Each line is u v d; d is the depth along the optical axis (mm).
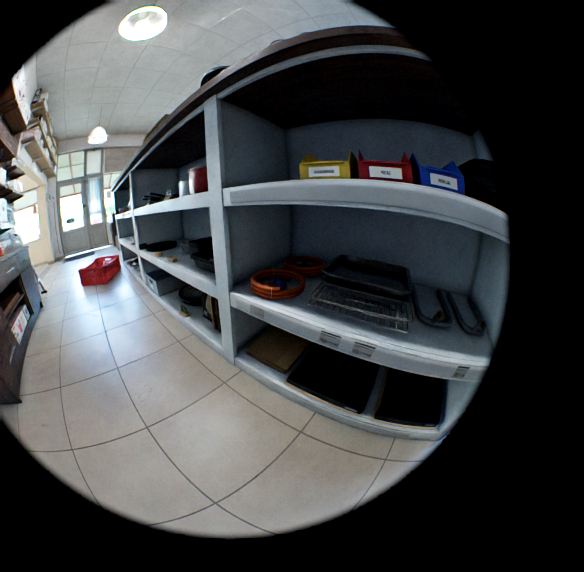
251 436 406
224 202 567
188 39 1080
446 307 256
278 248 888
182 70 1842
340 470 168
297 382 539
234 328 713
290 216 929
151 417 466
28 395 250
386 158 486
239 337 791
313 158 432
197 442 383
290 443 351
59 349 699
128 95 2158
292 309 510
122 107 2512
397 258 560
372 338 318
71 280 1913
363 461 157
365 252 680
